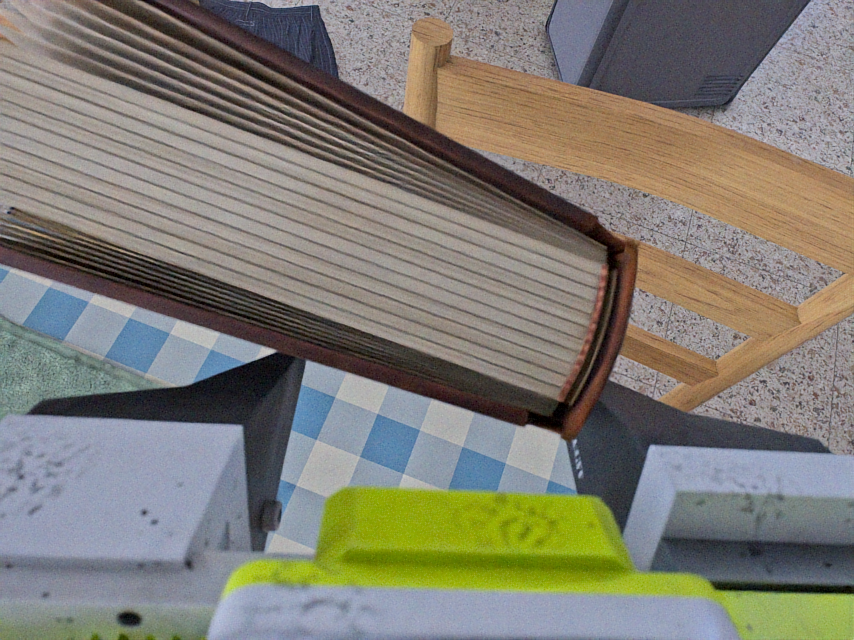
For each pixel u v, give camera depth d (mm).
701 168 398
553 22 1585
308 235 115
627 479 107
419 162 119
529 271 118
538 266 118
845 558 93
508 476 431
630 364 1291
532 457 438
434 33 363
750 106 1624
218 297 126
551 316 118
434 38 361
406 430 436
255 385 117
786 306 483
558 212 115
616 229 1424
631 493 105
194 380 435
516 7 1683
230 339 450
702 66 1450
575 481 136
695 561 89
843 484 94
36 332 437
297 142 116
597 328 123
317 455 423
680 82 1493
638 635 55
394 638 53
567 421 117
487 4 1676
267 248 114
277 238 115
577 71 1463
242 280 114
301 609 54
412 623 54
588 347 117
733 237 1449
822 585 88
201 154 114
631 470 106
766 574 88
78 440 88
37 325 439
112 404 101
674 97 1545
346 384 445
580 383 119
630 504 105
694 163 396
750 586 87
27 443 86
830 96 1670
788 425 1272
